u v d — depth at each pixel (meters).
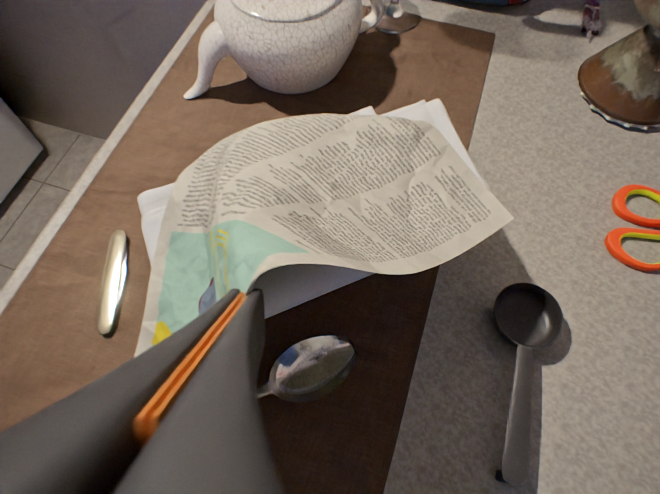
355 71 0.435
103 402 0.071
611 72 0.391
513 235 0.354
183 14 0.967
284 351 0.312
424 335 0.318
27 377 0.304
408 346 0.314
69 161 1.517
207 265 0.279
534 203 0.368
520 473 0.262
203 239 0.289
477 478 0.277
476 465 0.280
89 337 0.317
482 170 0.383
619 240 0.344
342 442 0.286
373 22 0.441
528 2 0.485
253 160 0.253
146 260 0.344
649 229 0.356
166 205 0.322
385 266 0.199
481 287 0.334
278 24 0.352
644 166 0.384
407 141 0.282
